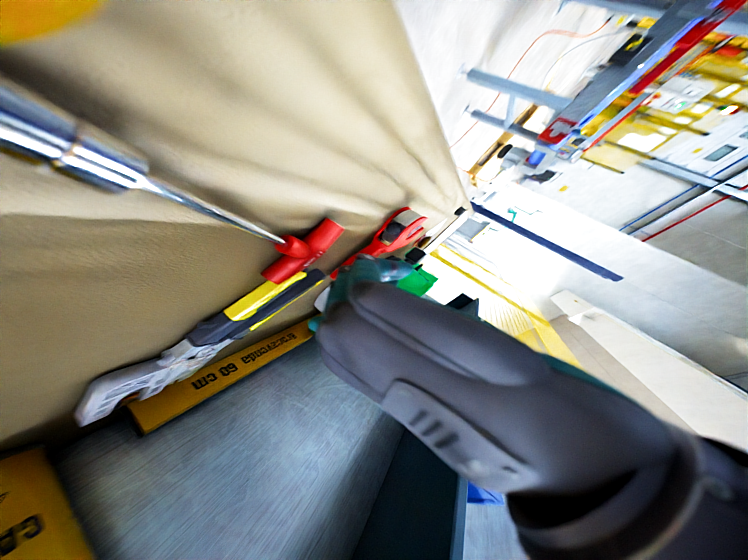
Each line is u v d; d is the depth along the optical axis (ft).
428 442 0.225
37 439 0.604
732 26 3.530
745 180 19.953
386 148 0.571
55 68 0.186
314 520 0.853
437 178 0.992
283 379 1.276
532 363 0.176
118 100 0.222
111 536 0.638
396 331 0.211
